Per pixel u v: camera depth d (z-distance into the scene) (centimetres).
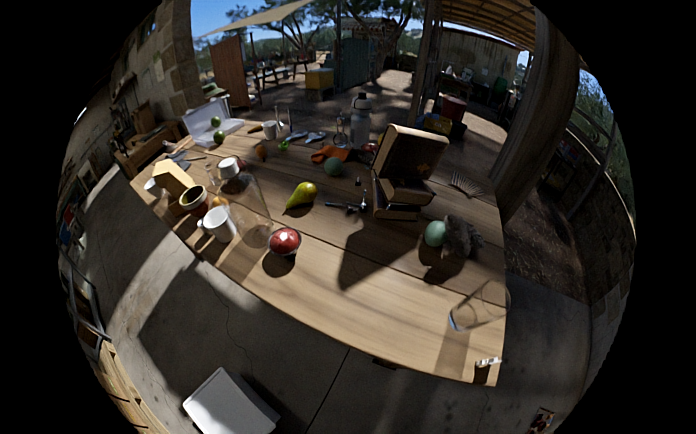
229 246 44.5
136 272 112.9
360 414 73.7
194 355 84.3
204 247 43.9
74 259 92.3
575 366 54.9
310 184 51.3
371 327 34.1
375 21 606.1
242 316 105.4
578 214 150.3
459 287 38.9
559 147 156.5
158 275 115.2
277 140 79.7
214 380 64.5
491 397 69.7
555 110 35.8
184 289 111.6
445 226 42.9
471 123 346.1
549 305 101.9
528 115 46.9
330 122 285.5
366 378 86.9
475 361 28.3
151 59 78.1
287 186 59.0
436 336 32.5
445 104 269.2
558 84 27.6
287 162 67.7
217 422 49.8
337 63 352.6
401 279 40.5
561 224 163.3
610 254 71.3
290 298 37.3
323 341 99.8
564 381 52.1
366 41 404.0
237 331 99.1
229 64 274.2
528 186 63.7
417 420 69.1
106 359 42.1
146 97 126.1
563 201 193.1
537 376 68.1
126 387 39.2
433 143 40.8
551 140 44.7
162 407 51.4
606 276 71.9
